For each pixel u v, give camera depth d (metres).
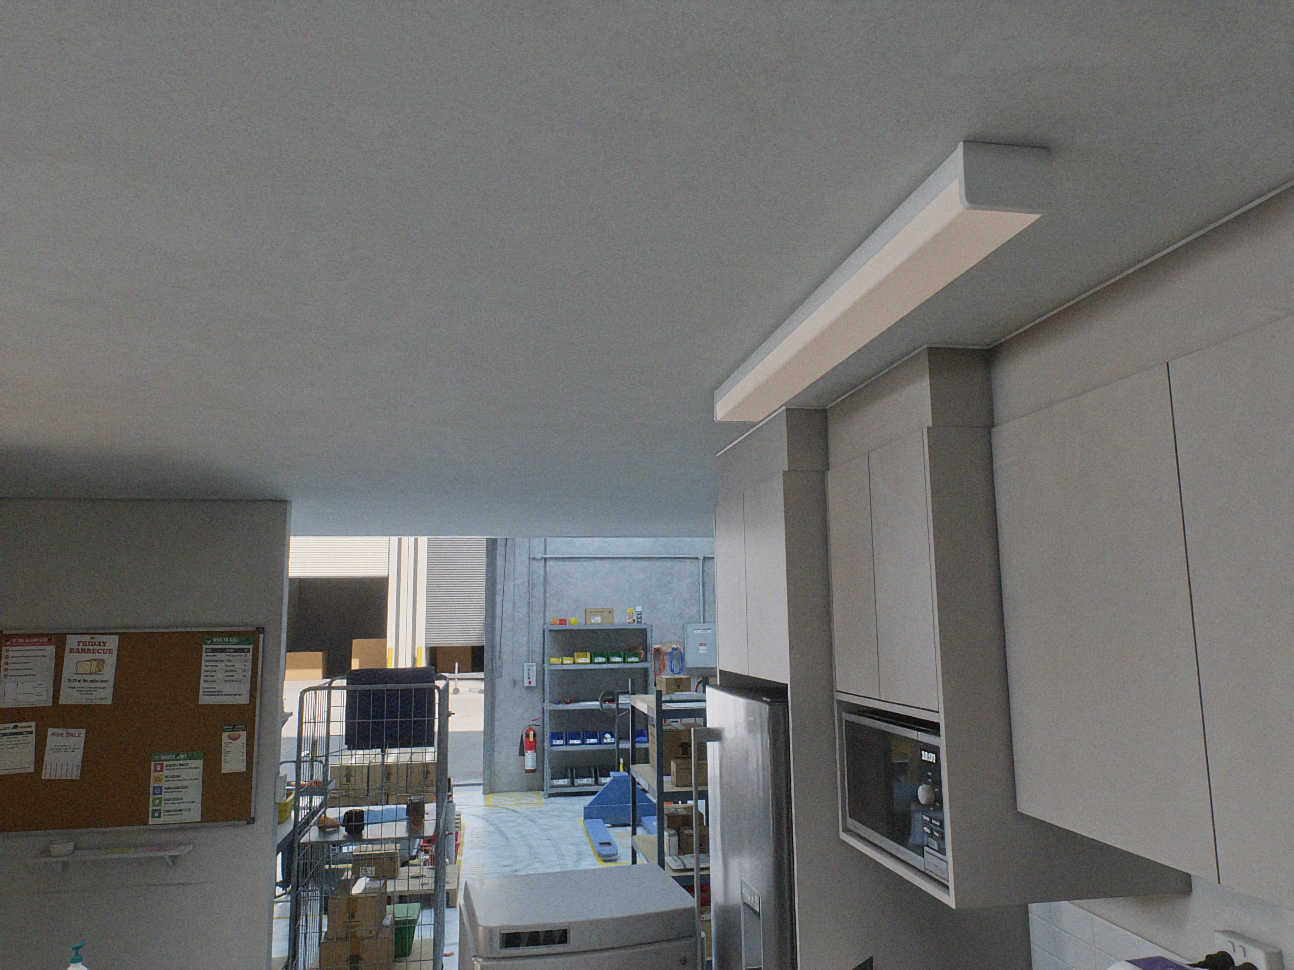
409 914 4.608
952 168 1.091
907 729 1.921
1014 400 1.799
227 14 0.829
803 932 2.215
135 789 3.863
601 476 3.569
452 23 0.846
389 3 0.817
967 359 1.882
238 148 1.064
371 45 0.876
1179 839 1.338
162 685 3.940
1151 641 1.400
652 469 3.415
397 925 4.539
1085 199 1.222
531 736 9.833
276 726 4.008
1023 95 0.975
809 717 2.296
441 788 4.469
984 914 2.300
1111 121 1.029
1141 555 1.424
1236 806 1.238
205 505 4.092
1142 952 1.916
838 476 2.300
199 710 3.951
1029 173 1.075
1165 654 1.371
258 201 1.199
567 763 10.006
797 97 0.973
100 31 0.851
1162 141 1.074
